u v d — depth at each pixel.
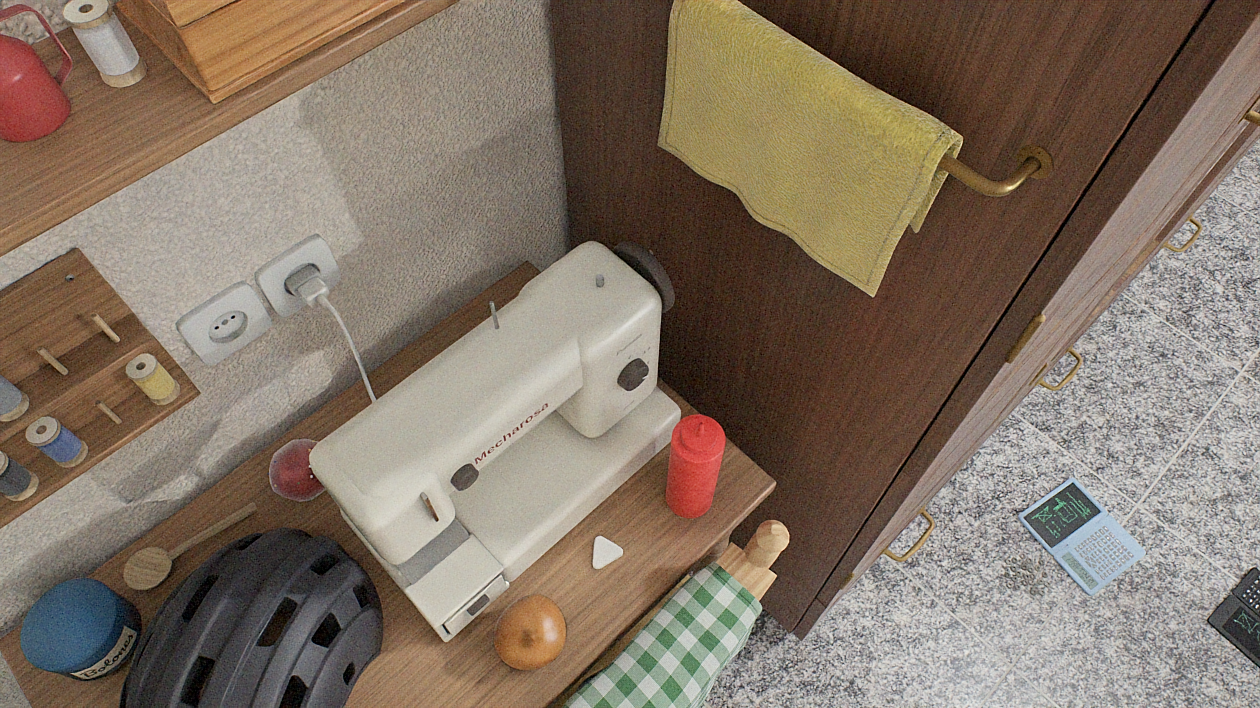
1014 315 0.692
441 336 1.140
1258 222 2.202
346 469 0.753
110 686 0.912
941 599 1.702
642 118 0.916
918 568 1.734
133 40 0.603
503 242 1.170
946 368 0.792
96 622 0.883
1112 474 1.841
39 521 0.893
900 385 0.861
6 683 1.018
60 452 0.794
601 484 0.962
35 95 0.535
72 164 0.543
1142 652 1.650
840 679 1.623
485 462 0.817
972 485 1.827
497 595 0.937
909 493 0.978
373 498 0.740
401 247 1.026
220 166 0.777
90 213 0.717
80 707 0.901
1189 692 1.613
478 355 0.810
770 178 0.711
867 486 1.036
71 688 0.911
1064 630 1.671
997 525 1.781
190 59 0.551
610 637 0.940
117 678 0.916
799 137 0.660
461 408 0.781
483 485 0.951
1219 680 1.624
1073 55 0.523
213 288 0.861
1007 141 0.595
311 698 0.813
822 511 1.170
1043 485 1.827
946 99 0.612
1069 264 0.622
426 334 1.142
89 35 0.545
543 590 0.966
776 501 1.266
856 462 1.020
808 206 0.705
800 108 0.637
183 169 0.752
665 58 0.824
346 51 0.609
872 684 1.619
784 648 1.652
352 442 0.763
